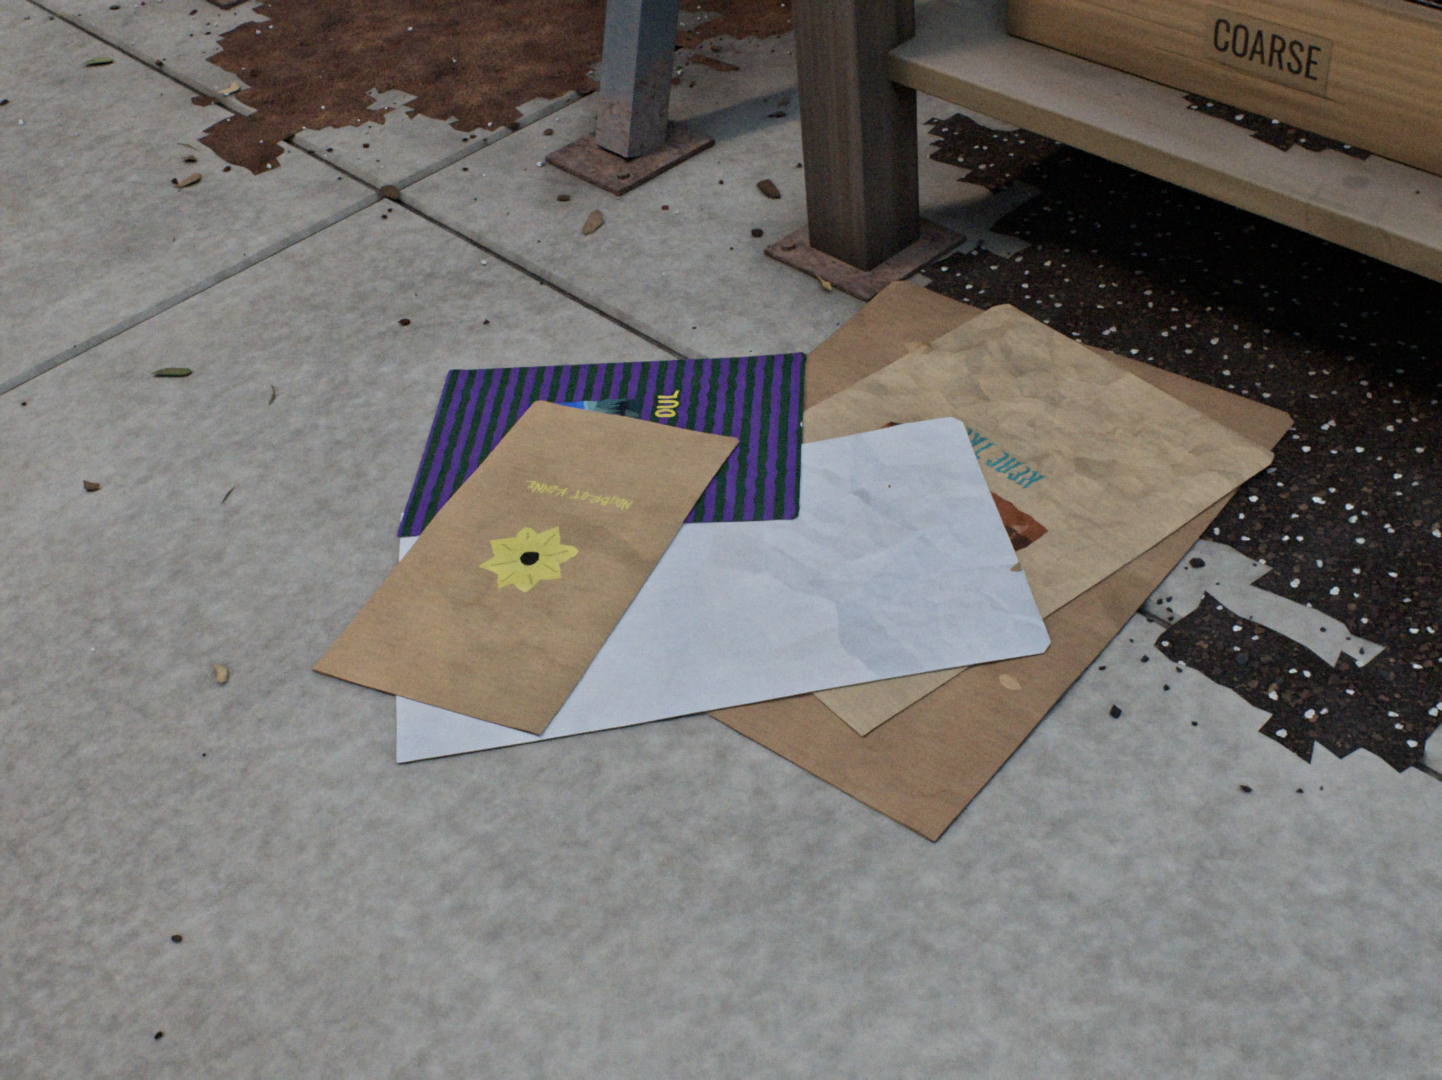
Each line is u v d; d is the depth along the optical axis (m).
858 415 0.919
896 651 0.780
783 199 1.107
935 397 0.923
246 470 0.945
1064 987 0.642
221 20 1.435
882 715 0.753
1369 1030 0.614
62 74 1.387
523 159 1.187
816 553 0.838
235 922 0.707
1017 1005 0.638
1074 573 0.808
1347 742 0.716
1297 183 0.799
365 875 0.719
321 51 1.359
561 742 0.765
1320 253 0.991
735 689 0.773
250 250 1.131
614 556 0.850
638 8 1.104
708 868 0.703
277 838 0.739
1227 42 0.840
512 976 0.672
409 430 0.957
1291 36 0.810
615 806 0.733
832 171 0.998
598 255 1.079
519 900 0.700
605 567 0.845
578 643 0.807
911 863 0.694
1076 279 1.001
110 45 1.436
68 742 0.798
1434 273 0.755
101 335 1.072
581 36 1.328
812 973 0.659
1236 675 0.751
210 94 1.331
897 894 0.683
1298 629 0.769
